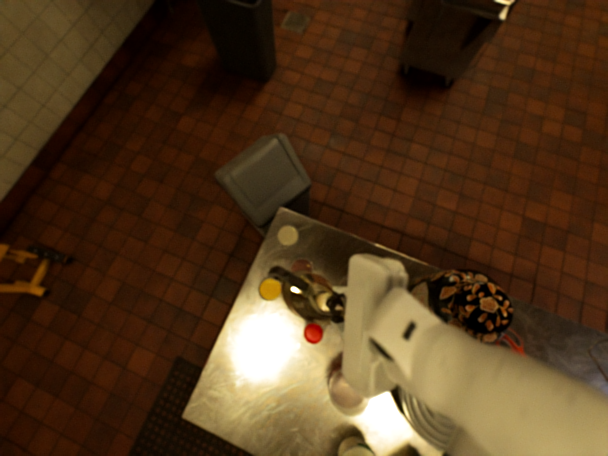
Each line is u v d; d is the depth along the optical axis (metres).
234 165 1.061
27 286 1.666
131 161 1.983
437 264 1.727
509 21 2.283
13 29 1.516
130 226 1.843
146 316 1.675
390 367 0.265
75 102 1.970
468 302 0.568
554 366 0.754
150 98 2.139
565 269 1.701
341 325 0.410
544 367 0.196
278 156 1.059
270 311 0.811
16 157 1.758
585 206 1.814
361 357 0.349
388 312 0.251
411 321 0.255
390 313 0.250
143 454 1.473
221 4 1.616
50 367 1.605
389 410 0.733
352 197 1.868
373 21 2.316
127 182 1.936
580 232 1.765
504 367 0.200
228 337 0.793
